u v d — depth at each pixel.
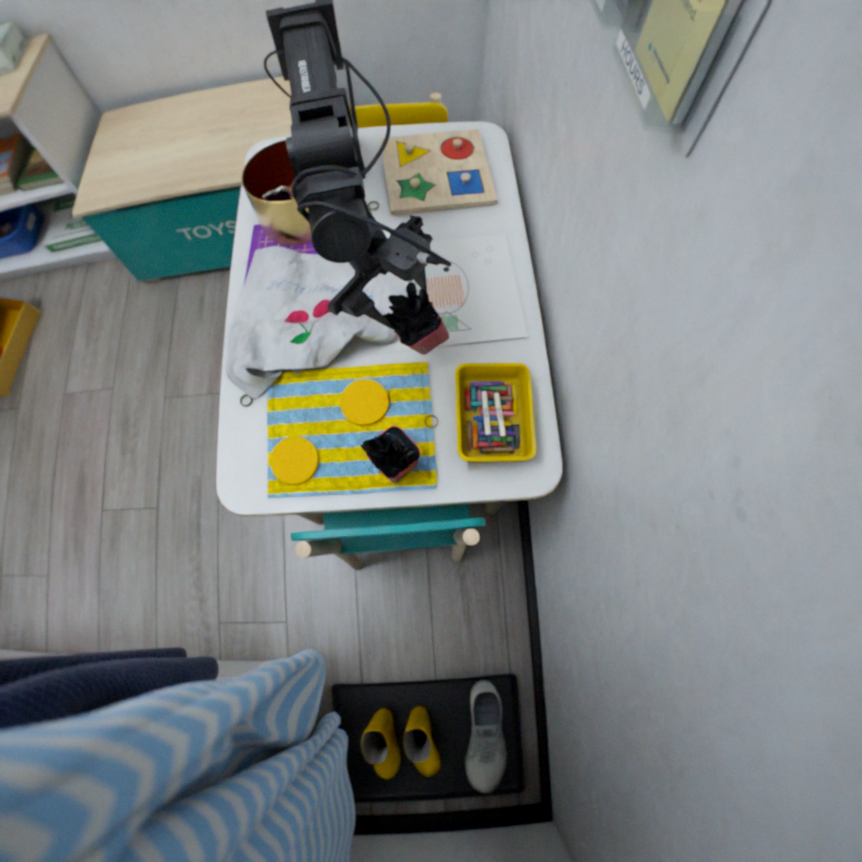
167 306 1.483
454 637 1.236
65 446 1.368
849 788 0.222
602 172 0.561
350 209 0.498
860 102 0.193
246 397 0.849
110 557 1.285
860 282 0.220
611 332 0.600
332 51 0.565
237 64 1.202
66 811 0.099
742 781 0.332
